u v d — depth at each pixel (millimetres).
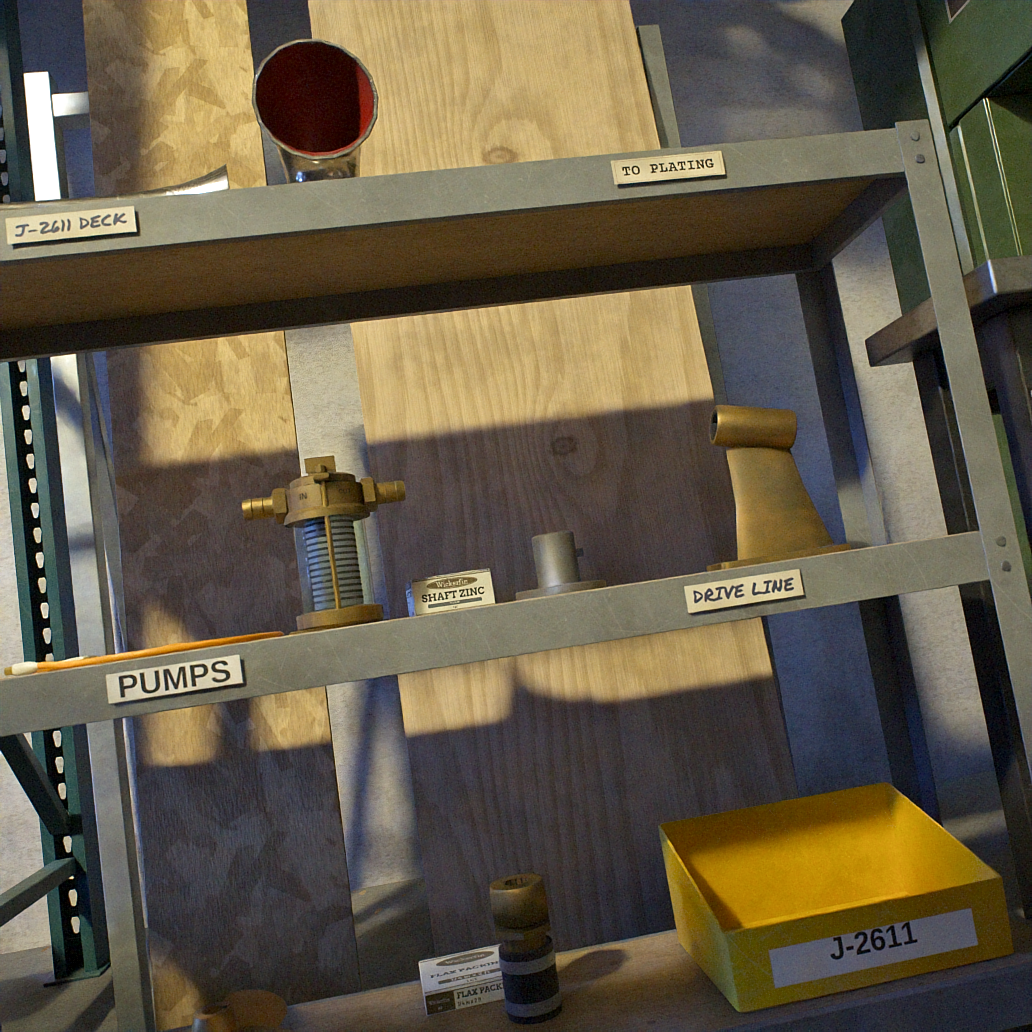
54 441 1876
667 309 1472
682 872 1039
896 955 925
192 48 1501
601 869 1283
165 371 1373
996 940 938
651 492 1405
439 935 1246
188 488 1336
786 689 2181
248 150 1468
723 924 1121
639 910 1276
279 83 1028
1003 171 1795
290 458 1360
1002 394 1061
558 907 1267
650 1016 931
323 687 1290
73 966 1756
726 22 2386
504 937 970
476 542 1364
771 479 1076
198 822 1235
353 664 878
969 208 1899
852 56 2206
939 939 931
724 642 1367
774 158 991
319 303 1205
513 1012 964
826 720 2182
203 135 1467
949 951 932
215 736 1262
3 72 1907
